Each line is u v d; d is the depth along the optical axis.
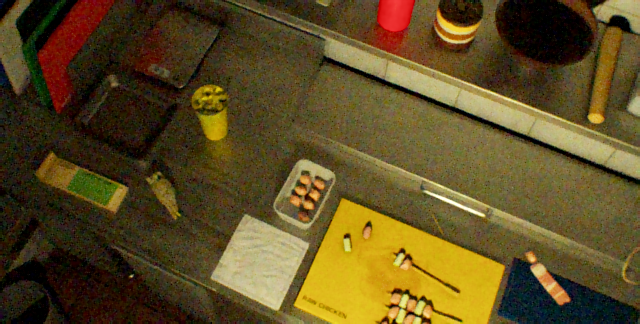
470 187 1.707
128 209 1.716
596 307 1.598
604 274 1.637
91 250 2.451
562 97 1.299
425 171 1.728
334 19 1.385
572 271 1.641
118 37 1.908
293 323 1.584
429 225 1.695
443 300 1.594
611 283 1.627
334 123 1.792
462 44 1.337
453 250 1.650
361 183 1.748
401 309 1.569
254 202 1.724
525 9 1.339
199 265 1.649
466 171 1.727
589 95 1.301
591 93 1.303
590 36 1.271
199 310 2.313
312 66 1.914
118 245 1.688
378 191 1.738
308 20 1.384
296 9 1.397
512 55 1.277
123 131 1.818
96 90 1.837
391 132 1.780
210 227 1.694
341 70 1.907
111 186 1.732
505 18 1.317
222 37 1.960
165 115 1.840
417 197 1.730
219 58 1.927
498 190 1.703
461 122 1.793
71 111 1.841
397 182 1.749
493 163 1.738
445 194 1.734
